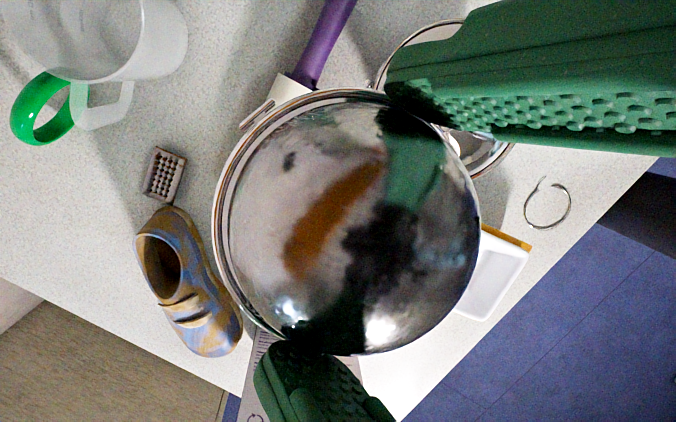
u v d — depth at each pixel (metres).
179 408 0.971
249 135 0.103
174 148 0.354
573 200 0.387
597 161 0.374
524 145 0.366
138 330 0.418
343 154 0.082
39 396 0.794
